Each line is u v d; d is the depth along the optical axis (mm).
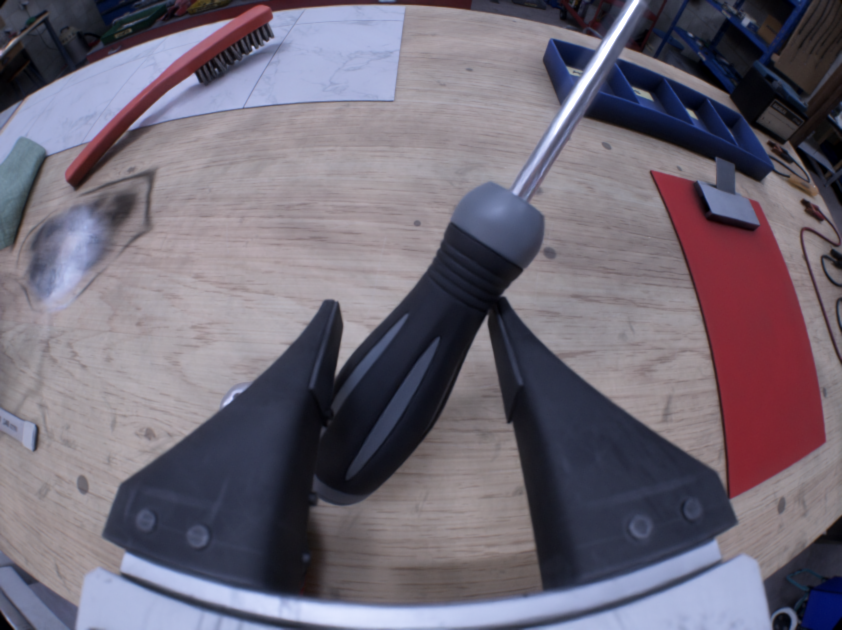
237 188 195
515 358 79
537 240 78
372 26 283
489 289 82
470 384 163
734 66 1389
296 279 176
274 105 228
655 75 266
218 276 173
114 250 174
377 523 136
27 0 876
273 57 255
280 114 223
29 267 162
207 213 187
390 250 186
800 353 183
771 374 173
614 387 167
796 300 203
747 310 191
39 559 91
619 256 198
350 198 197
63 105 241
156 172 199
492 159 217
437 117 230
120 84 247
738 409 162
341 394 94
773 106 274
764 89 271
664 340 179
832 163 1989
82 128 220
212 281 172
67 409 134
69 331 151
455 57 267
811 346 190
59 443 125
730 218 213
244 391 69
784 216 250
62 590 88
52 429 127
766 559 124
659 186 224
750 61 1236
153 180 195
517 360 78
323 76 242
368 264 182
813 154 1615
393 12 301
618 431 59
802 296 210
